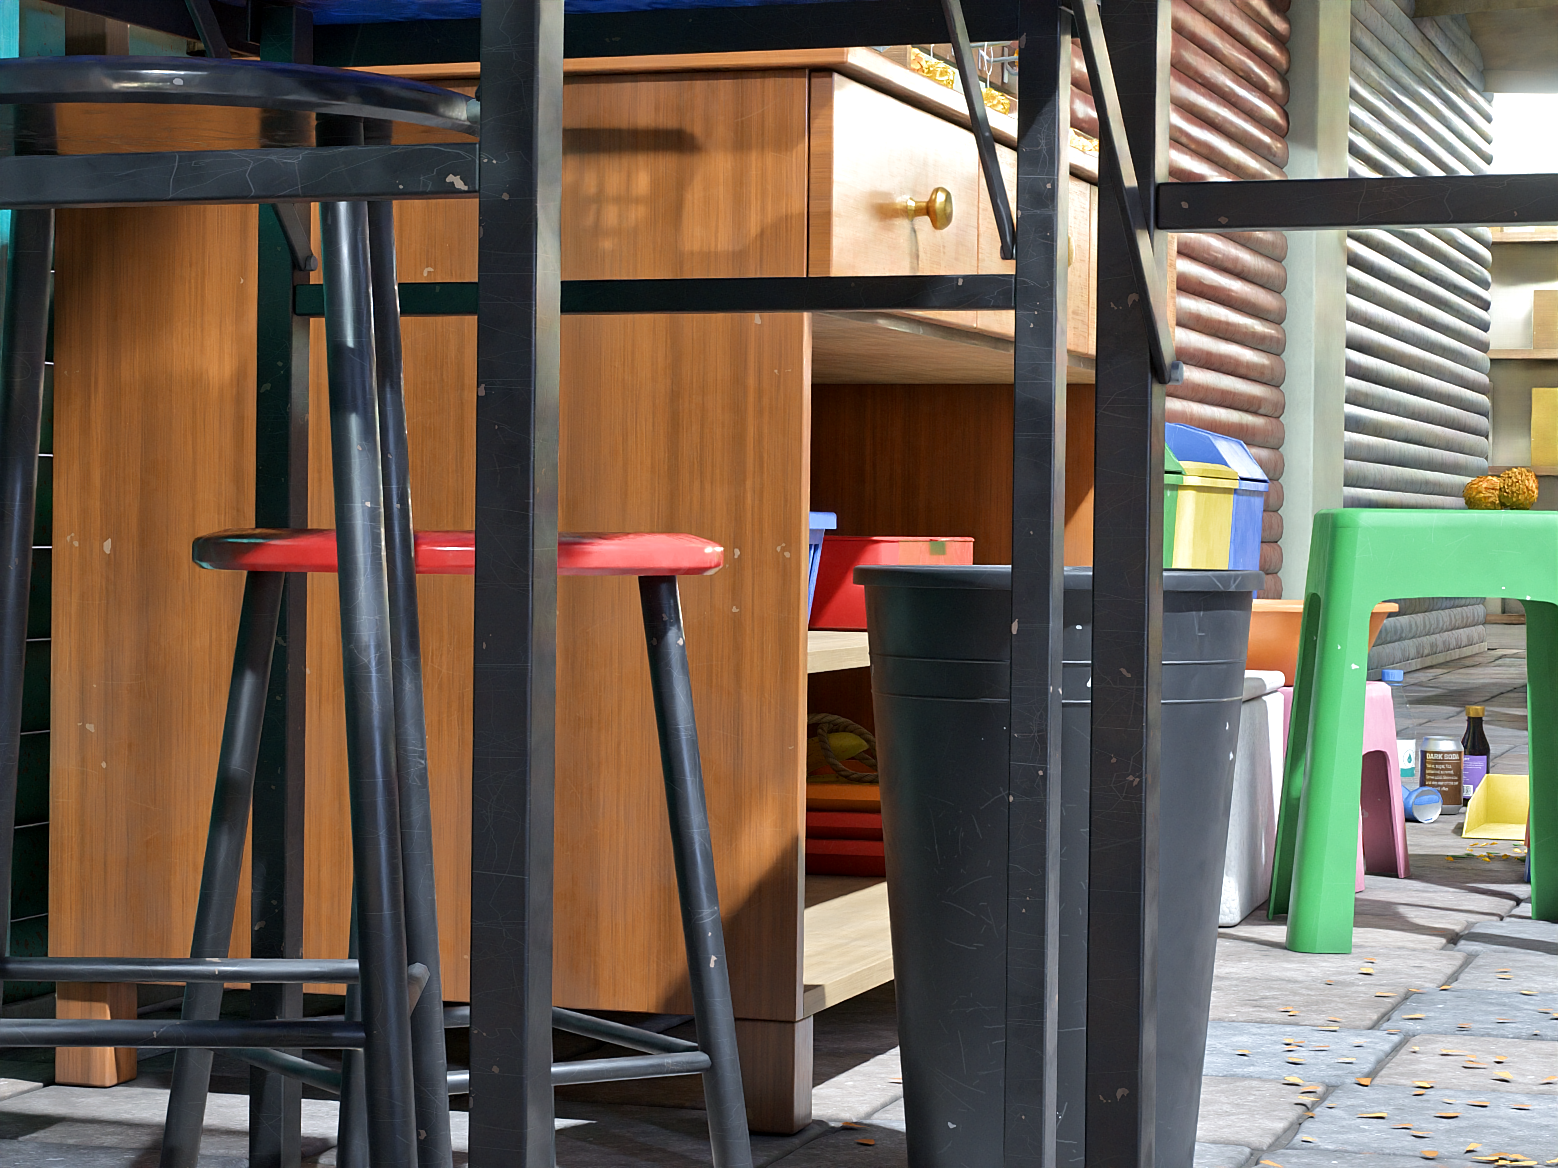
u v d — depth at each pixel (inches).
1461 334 468.55
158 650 101.34
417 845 66.90
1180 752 84.29
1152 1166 58.28
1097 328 57.71
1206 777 85.09
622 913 97.01
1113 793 57.67
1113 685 57.65
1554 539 139.53
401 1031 58.84
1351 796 139.25
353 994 69.67
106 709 101.89
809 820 127.95
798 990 95.67
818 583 116.16
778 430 95.46
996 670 83.54
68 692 102.26
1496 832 194.17
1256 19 320.31
